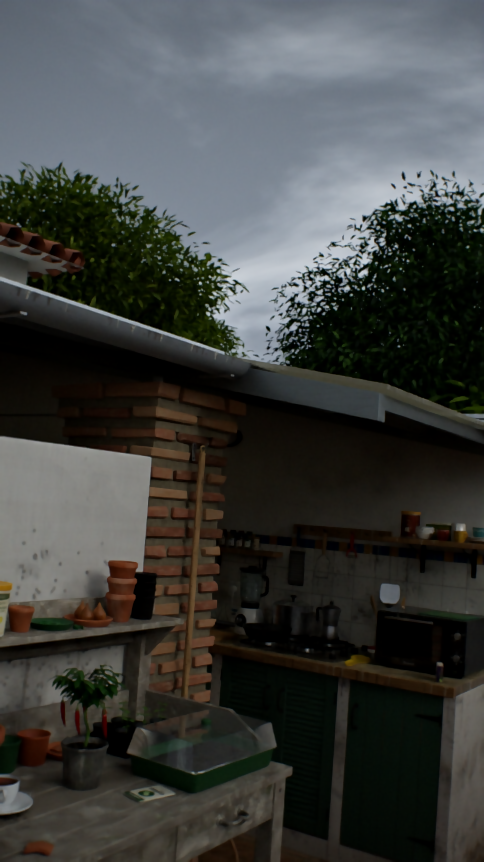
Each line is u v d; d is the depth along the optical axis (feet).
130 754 7.131
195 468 9.860
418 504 14.239
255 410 16.333
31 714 7.531
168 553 9.417
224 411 10.153
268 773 7.433
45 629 7.205
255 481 16.150
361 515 14.814
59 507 7.980
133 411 9.272
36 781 6.774
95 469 8.384
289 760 12.974
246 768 7.324
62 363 19.177
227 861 12.170
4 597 6.708
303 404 8.874
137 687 8.584
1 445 7.390
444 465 14.057
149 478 9.081
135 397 9.297
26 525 7.640
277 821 7.597
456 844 11.710
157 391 9.022
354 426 14.814
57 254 21.397
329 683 12.704
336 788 12.441
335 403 8.659
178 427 9.515
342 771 12.419
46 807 6.223
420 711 11.855
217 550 10.171
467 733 12.005
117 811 6.256
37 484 7.746
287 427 15.880
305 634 14.427
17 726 7.395
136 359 10.282
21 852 5.396
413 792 11.774
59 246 21.230
